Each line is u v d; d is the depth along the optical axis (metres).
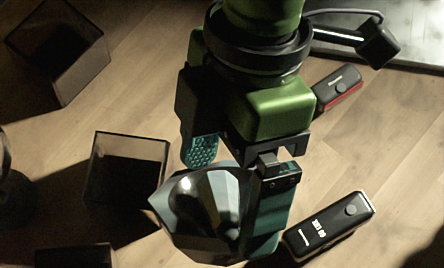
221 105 0.599
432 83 1.069
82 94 1.064
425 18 1.079
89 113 1.057
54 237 1.011
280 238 1.010
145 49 1.082
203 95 0.587
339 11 0.600
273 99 0.578
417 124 1.053
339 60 1.078
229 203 0.644
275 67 0.571
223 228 0.616
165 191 0.700
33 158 1.039
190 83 0.594
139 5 1.100
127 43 1.085
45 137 1.047
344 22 1.077
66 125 1.052
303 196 1.026
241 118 0.583
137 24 1.092
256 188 0.603
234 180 0.694
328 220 0.974
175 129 1.051
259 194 0.604
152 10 1.098
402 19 1.078
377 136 1.048
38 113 1.057
